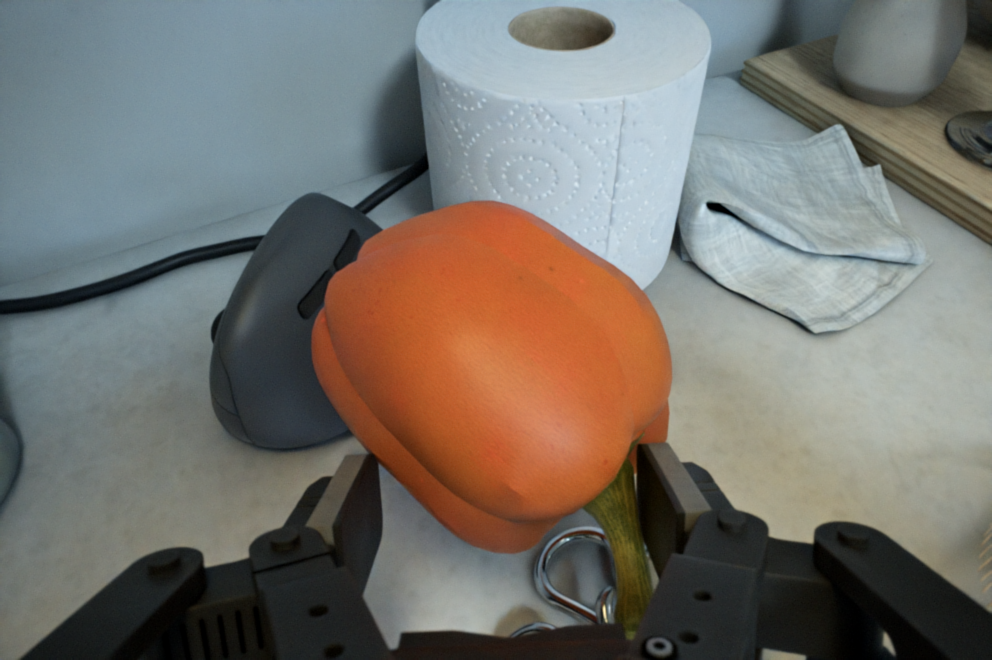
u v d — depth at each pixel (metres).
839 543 0.108
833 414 0.261
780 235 0.307
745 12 0.448
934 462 0.245
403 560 0.223
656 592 0.089
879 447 0.250
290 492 0.241
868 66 0.370
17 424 0.263
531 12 0.276
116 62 0.294
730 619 0.083
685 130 0.259
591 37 0.281
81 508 0.238
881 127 0.371
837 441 0.252
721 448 0.251
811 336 0.289
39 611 0.213
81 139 0.308
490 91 0.230
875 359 0.280
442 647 0.089
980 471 0.242
